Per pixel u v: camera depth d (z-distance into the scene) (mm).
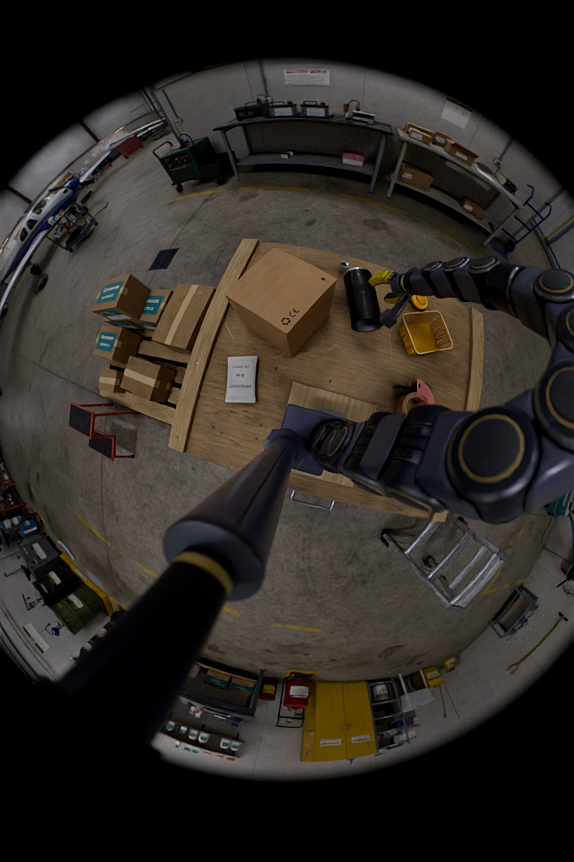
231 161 1048
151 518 1506
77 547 1703
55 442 1674
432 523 1016
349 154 872
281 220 1362
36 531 1623
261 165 1365
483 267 107
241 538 76
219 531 75
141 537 1529
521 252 999
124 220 1574
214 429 668
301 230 1348
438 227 1200
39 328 1789
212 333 646
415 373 604
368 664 1326
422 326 592
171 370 1277
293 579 1396
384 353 614
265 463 196
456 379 587
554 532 929
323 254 624
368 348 619
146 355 1467
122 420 1517
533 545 1083
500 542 1185
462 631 1181
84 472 1600
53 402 1672
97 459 1566
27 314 1952
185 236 1453
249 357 636
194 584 52
